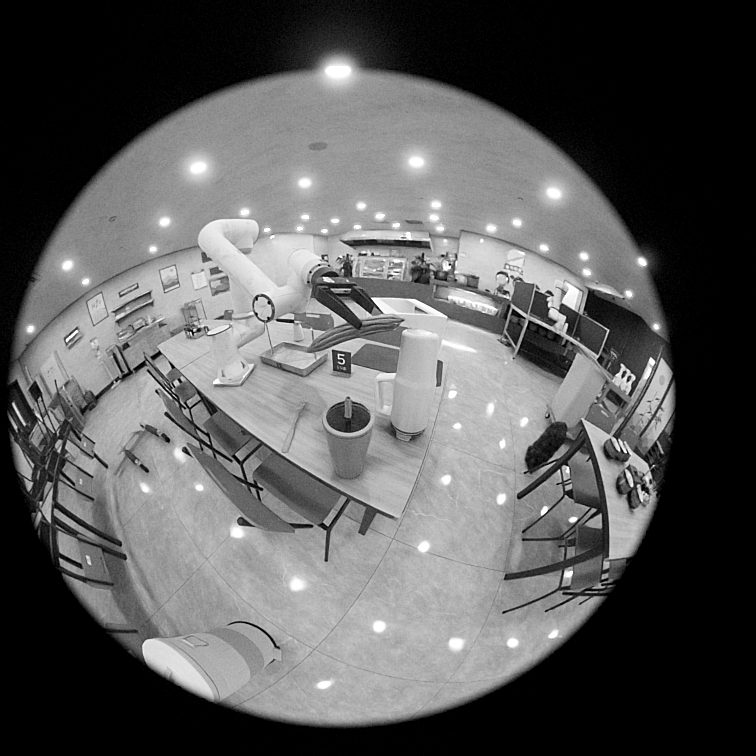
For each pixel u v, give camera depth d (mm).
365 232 5884
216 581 556
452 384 1881
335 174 1261
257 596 543
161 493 921
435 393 616
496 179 543
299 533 868
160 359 3045
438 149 466
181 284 3336
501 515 784
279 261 5818
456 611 403
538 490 813
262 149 529
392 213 3312
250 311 663
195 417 1596
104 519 497
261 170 904
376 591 597
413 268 4066
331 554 776
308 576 672
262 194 1560
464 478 1056
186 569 552
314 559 751
